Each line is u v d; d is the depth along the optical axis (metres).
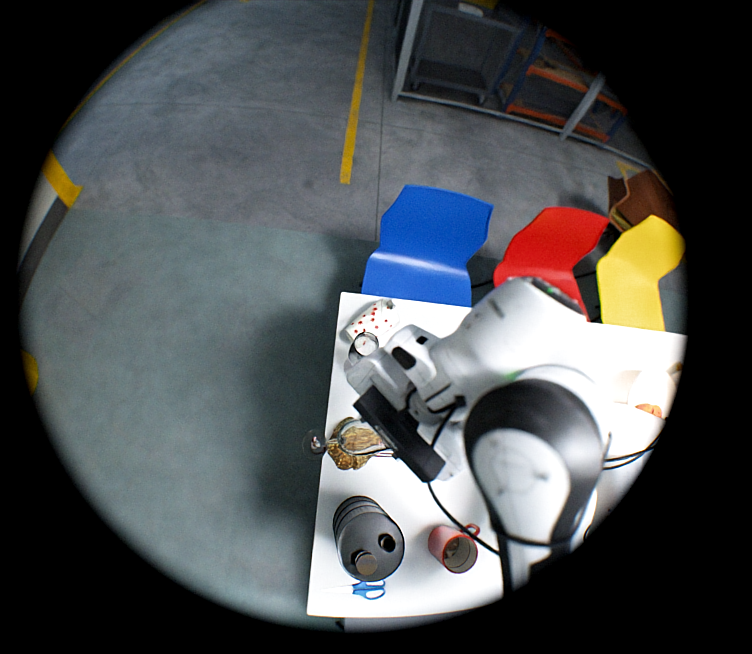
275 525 1.161
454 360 0.304
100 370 1.347
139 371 1.374
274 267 1.717
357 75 2.808
